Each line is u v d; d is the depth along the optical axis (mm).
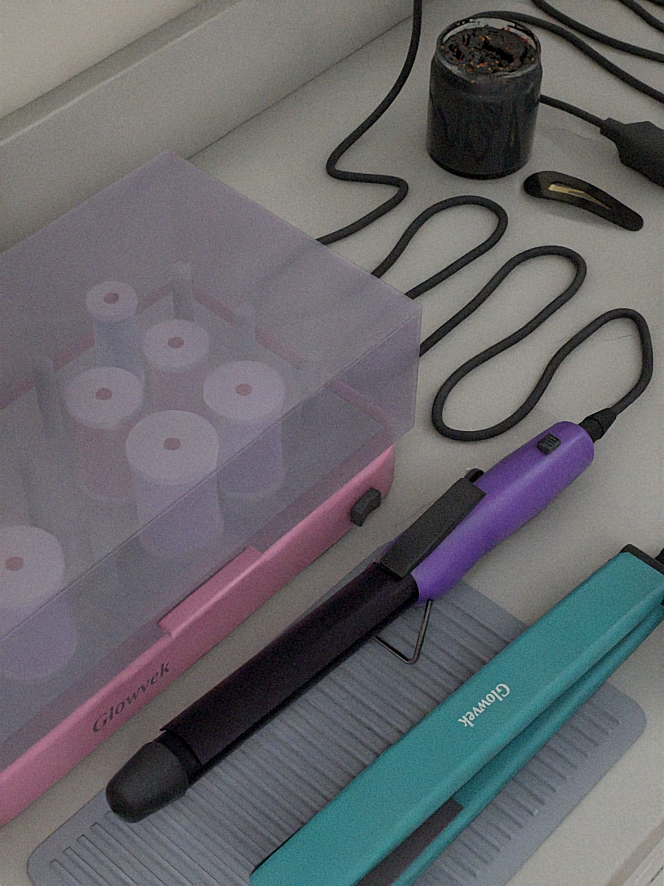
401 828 651
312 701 763
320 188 1014
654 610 784
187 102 1000
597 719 758
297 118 1060
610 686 772
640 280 962
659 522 841
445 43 995
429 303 947
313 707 763
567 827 725
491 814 727
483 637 788
